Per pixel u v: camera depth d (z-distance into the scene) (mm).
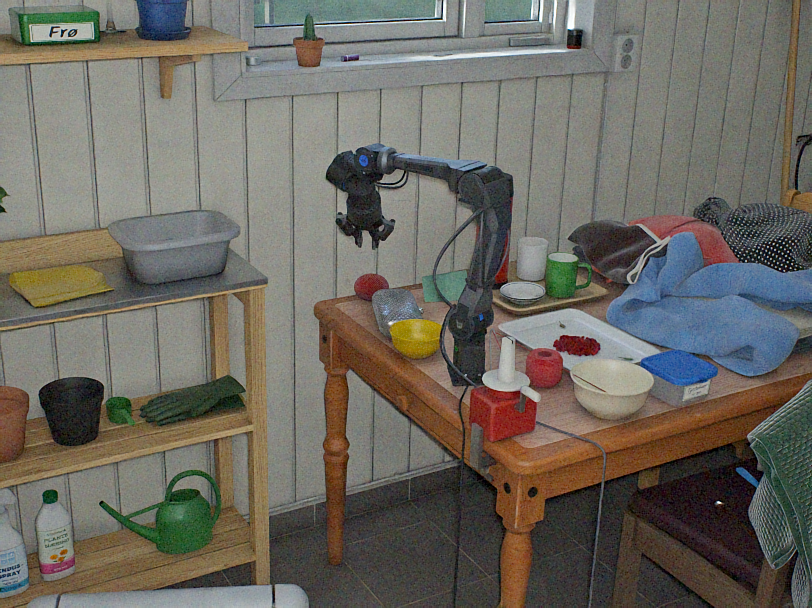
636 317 2567
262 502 2603
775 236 2834
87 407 2366
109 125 2394
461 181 2121
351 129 2696
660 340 2459
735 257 2805
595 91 3037
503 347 2008
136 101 2407
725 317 2422
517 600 2116
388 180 2798
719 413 2181
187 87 2454
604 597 2785
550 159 3037
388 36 2805
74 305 2215
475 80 2811
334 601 2737
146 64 2391
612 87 3062
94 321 2528
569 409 2161
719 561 2177
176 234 2476
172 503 2606
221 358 2681
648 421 2125
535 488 2020
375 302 2540
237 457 2848
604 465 2015
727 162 3389
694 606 2762
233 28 2446
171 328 2631
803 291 2441
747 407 2218
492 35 2958
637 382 2179
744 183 3458
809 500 1797
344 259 2810
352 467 3049
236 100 2522
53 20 2095
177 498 2679
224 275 2400
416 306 2508
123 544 2676
